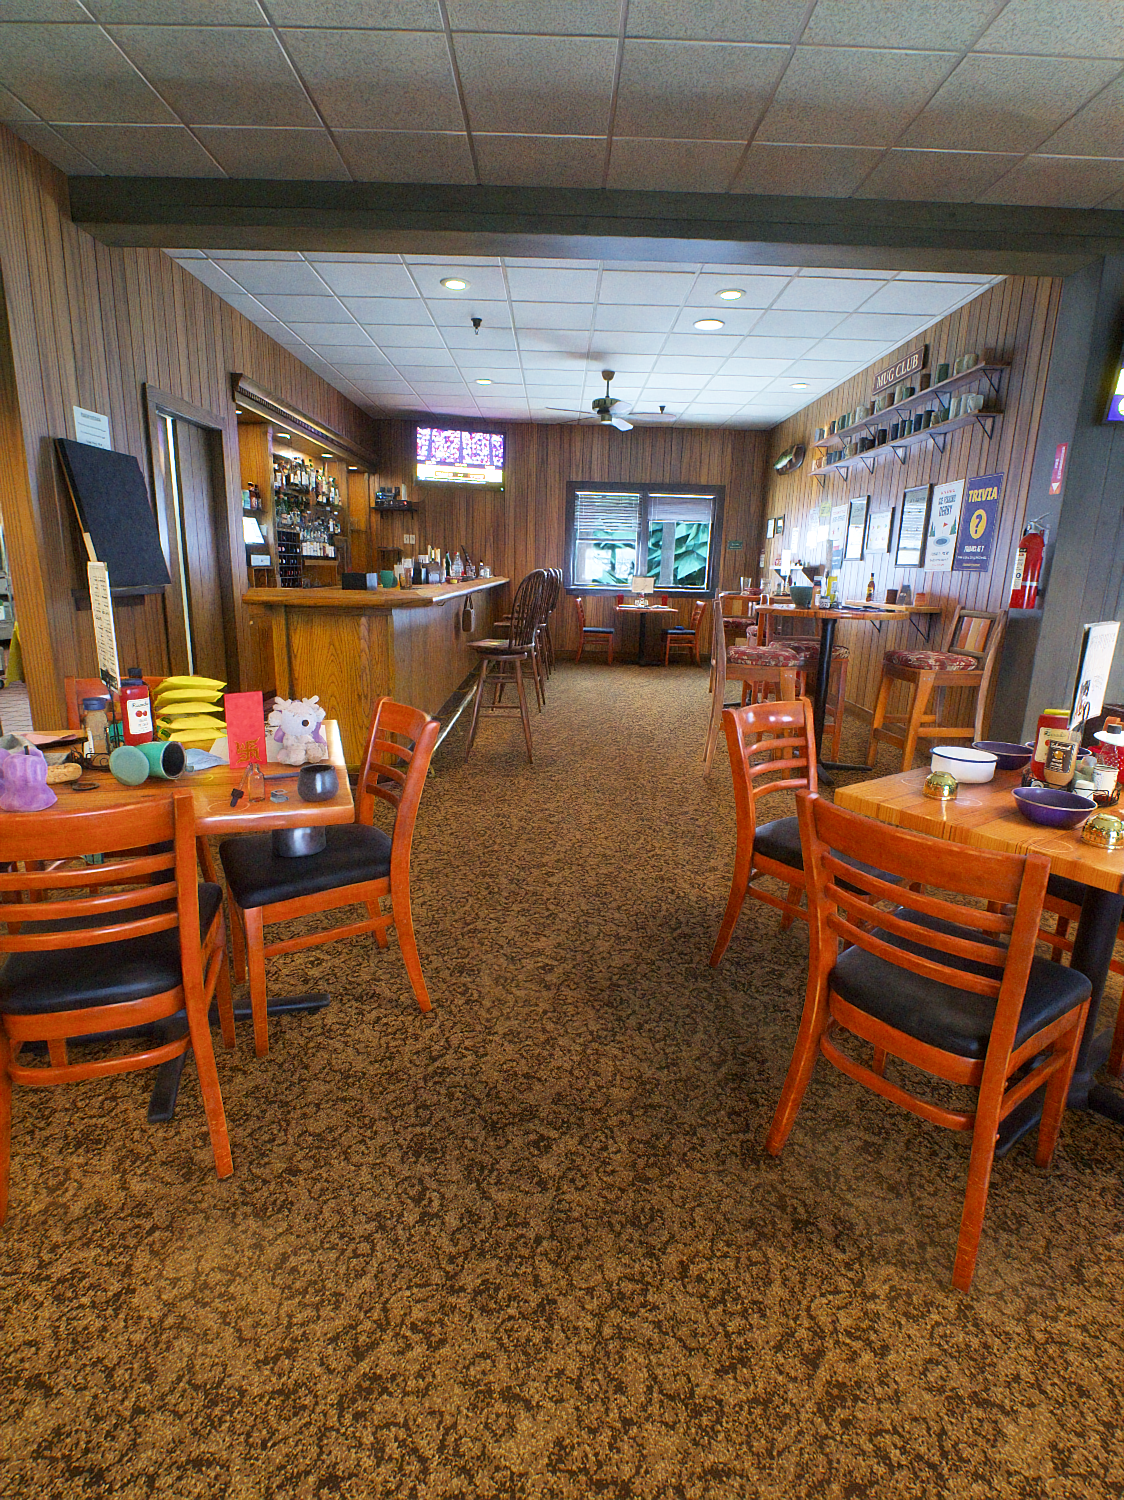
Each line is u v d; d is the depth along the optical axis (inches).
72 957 56.74
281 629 155.77
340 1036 77.89
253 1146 62.87
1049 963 60.05
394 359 263.93
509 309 209.62
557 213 141.37
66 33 101.08
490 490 378.27
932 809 63.61
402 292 197.90
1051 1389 45.34
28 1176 58.98
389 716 87.18
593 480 382.15
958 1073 51.63
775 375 270.96
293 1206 57.11
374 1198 58.08
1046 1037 55.58
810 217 141.61
